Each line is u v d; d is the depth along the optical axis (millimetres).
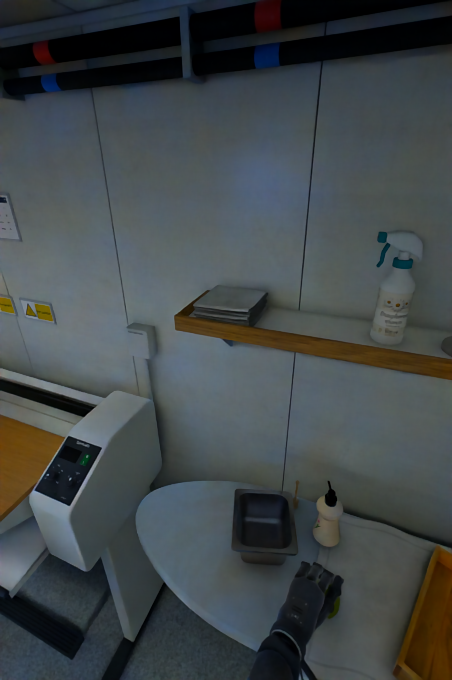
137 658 1416
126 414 1147
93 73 821
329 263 857
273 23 651
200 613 796
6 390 1519
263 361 1059
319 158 767
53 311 1342
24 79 901
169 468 1488
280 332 769
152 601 1547
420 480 1024
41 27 881
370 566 874
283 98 745
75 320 1314
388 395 946
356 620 774
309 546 920
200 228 951
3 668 1399
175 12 756
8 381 1471
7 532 1124
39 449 1112
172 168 908
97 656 1425
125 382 1356
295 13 629
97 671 1384
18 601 1469
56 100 955
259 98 763
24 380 1408
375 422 998
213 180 880
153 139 895
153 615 1545
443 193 708
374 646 734
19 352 1556
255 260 929
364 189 759
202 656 1418
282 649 587
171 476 1508
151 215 993
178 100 830
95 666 1397
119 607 1328
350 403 1003
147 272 1085
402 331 741
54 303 1320
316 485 1195
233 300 886
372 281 835
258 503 970
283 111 756
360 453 1066
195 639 1467
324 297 899
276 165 808
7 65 903
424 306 814
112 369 1353
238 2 706
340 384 990
